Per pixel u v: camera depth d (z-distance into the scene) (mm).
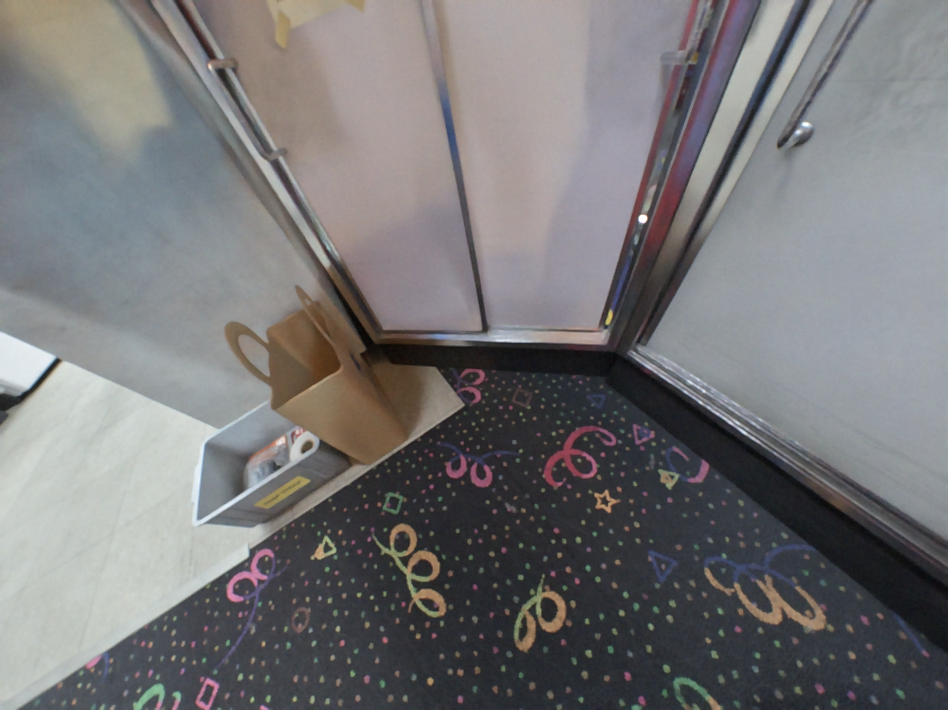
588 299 481
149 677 422
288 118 311
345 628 433
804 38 165
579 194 339
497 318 578
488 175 345
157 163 322
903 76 142
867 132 166
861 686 269
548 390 671
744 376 350
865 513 271
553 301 505
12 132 240
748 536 398
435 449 631
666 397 495
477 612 418
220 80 254
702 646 332
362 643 415
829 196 200
